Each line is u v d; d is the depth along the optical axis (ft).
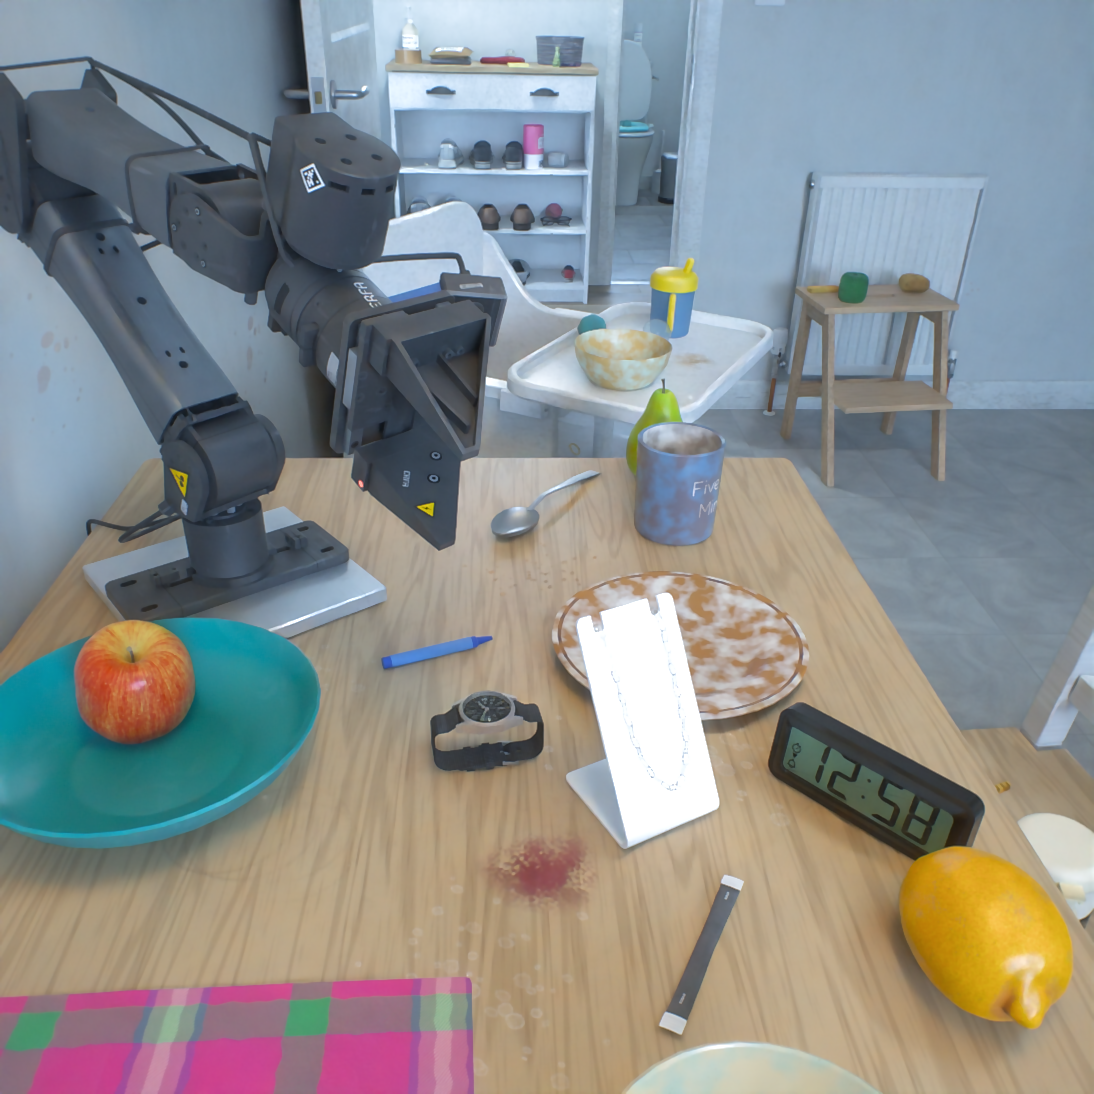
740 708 2.304
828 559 3.033
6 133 2.402
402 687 2.442
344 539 3.085
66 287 2.544
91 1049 1.604
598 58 13.591
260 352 6.147
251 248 2.008
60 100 2.347
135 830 1.818
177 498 2.558
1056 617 7.243
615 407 4.037
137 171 2.156
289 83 7.089
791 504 3.354
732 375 4.408
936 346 9.119
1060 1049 1.642
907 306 8.865
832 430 8.999
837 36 9.021
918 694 2.458
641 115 20.729
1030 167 9.666
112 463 3.787
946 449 9.874
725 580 2.802
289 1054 1.602
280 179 1.896
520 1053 1.614
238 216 2.063
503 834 2.026
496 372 5.733
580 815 2.076
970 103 9.354
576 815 2.076
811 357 10.241
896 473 9.361
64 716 2.239
